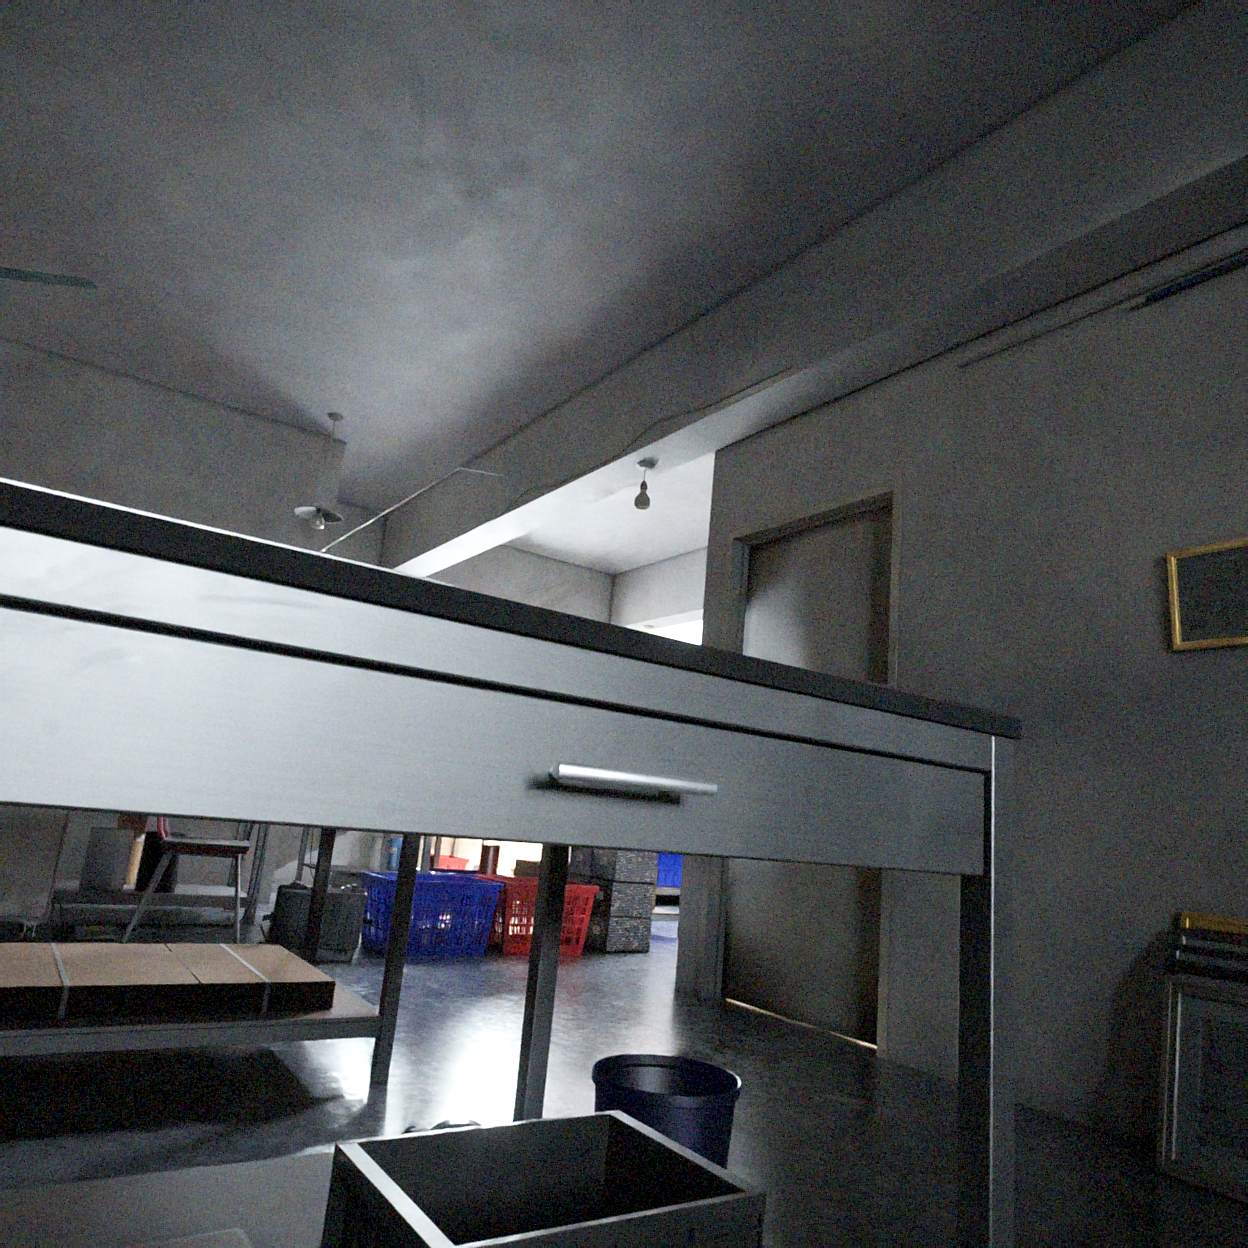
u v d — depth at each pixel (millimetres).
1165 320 2825
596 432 5110
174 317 4946
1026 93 2986
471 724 637
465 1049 2756
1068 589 2916
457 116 3316
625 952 5125
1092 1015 2602
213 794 539
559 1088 2451
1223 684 2489
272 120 3421
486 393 5504
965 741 942
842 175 3430
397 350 5080
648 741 721
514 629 656
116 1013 2138
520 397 5514
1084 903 2682
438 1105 2220
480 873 5474
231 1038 2182
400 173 3645
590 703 703
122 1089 2124
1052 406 3094
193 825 5611
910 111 3103
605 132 3326
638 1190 1174
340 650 588
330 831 3103
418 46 3025
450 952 4448
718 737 762
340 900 3959
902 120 3145
